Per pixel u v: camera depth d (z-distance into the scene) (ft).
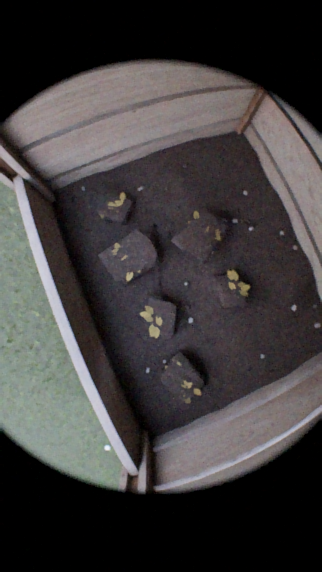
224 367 1.666
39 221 1.349
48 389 2.329
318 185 1.342
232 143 1.842
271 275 1.751
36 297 2.419
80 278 1.695
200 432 1.496
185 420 1.623
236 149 1.827
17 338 2.368
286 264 1.754
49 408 2.308
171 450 1.375
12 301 2.404
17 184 1.268
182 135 1.705
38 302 2.415
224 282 1.595
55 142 1.248
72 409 2.319
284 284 1.740
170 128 1.562
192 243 1.561
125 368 1.639
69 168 1.565
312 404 1.189
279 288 1.746
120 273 1.536
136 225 1.758
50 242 1.417
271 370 1.691
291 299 1.754
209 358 1.683
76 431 2.294
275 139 1.531
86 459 2.261
